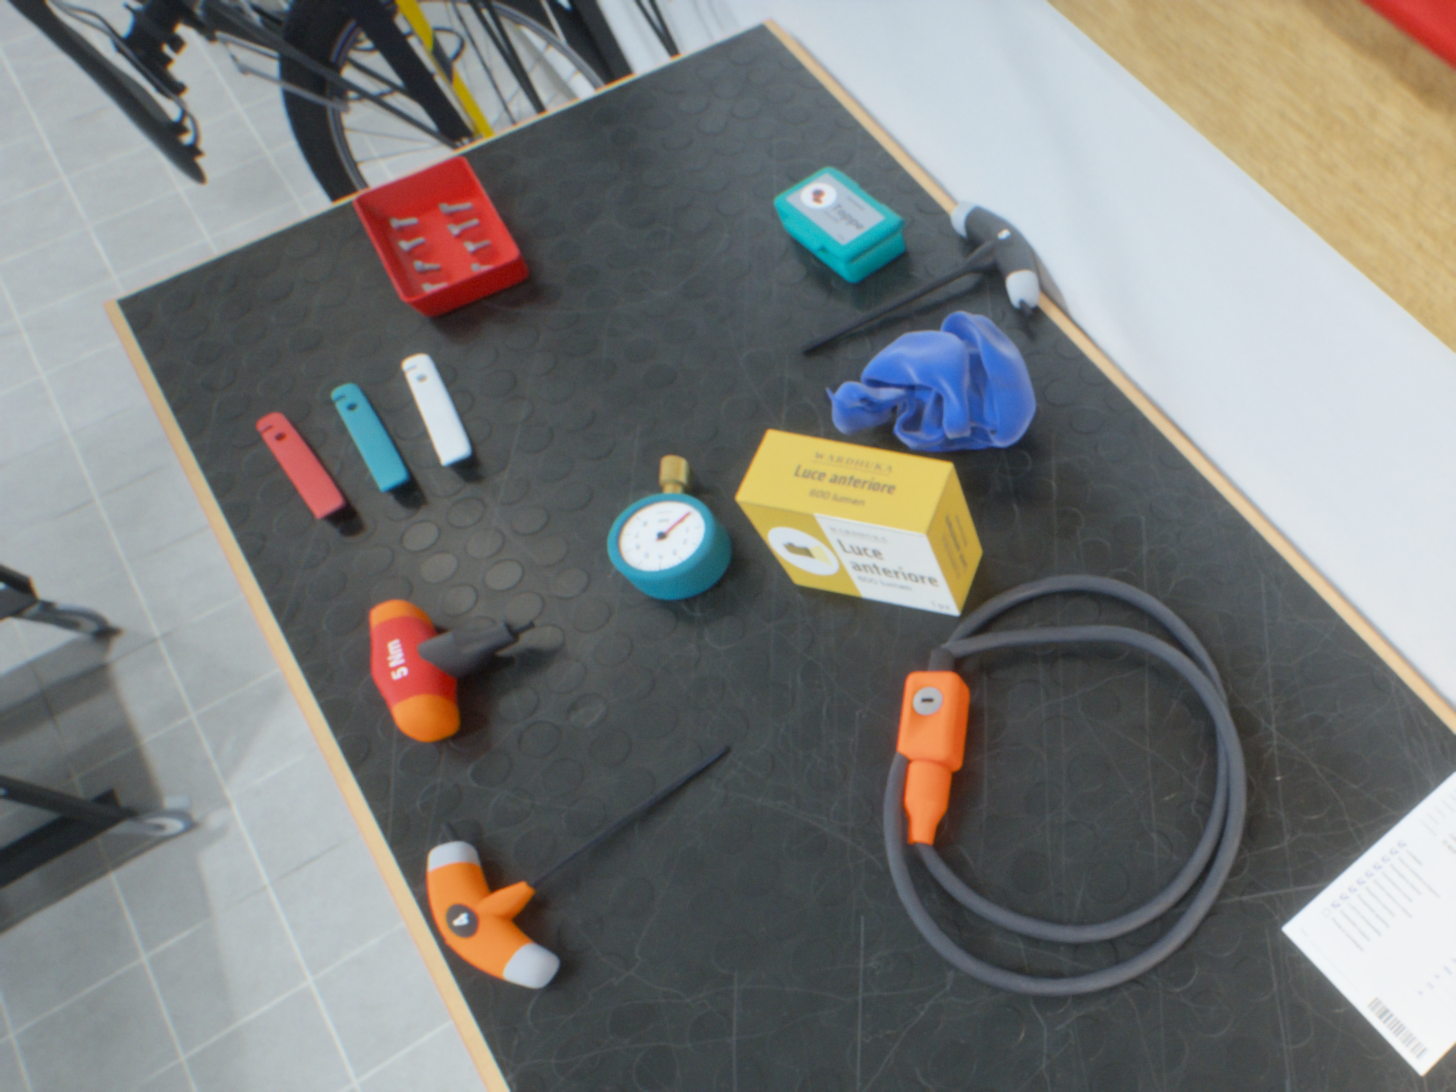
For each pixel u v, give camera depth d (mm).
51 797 1224
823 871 453
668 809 464
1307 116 324
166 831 1387
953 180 627
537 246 604
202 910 1367
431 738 467
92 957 1342
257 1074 1284
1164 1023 427
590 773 471
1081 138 468
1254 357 459
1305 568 520
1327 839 459
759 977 434
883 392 501
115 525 1612
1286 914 446
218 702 1490
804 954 438
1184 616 505
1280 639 500
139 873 1387
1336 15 289
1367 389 403
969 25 491
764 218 614
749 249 604
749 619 504
